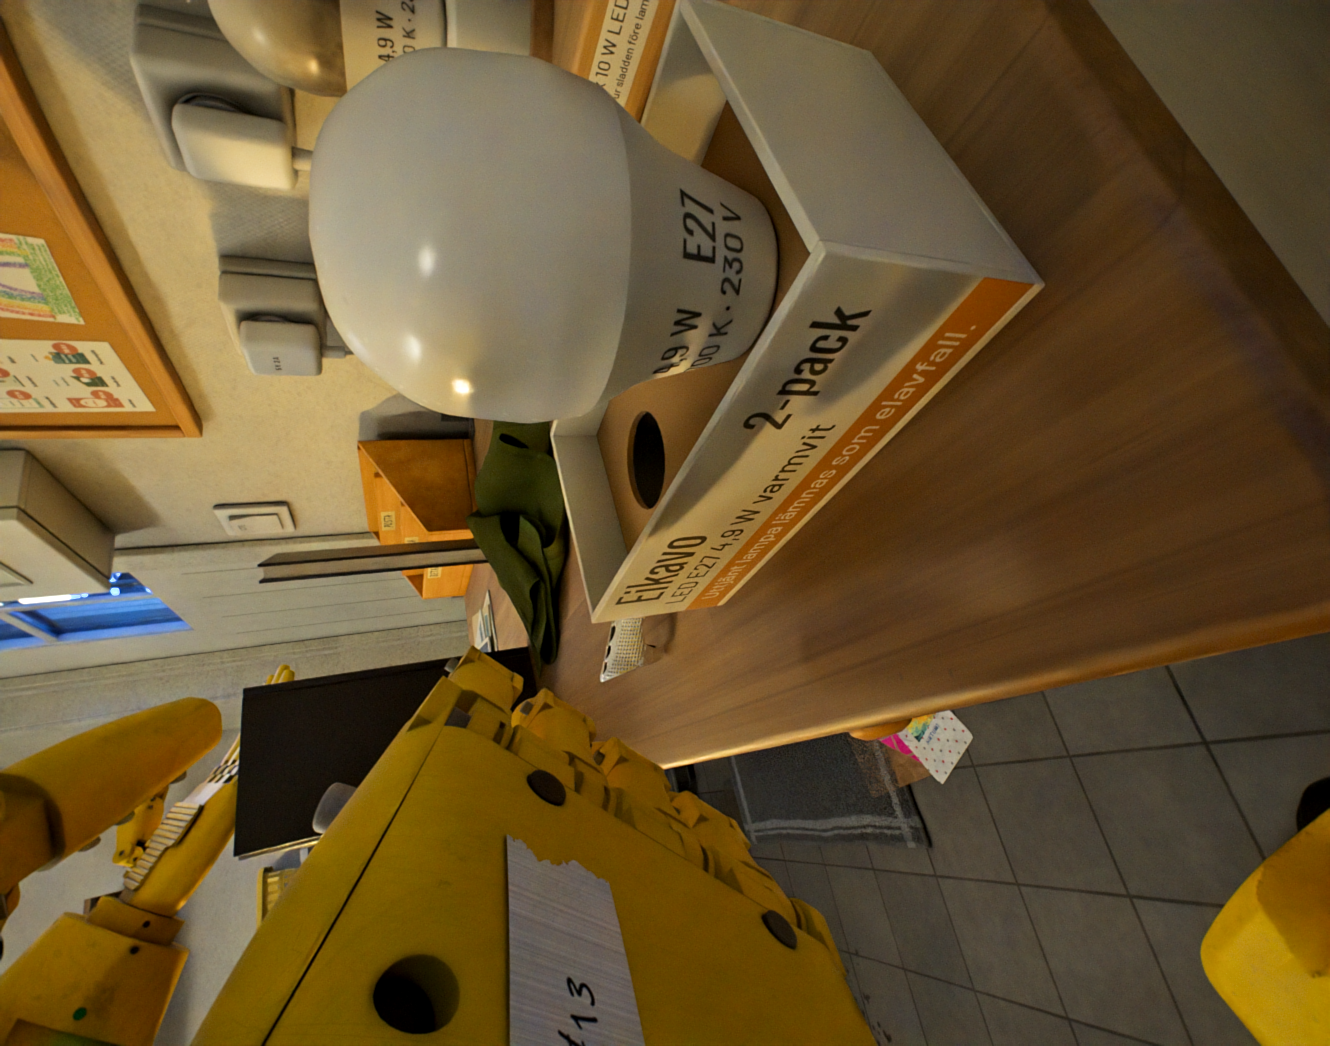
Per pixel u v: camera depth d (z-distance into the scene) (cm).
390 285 8.5
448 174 8.0
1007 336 10.8
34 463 61.8
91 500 71.0
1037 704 102.4
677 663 24.5
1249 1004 47.6
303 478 77.1
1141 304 8.9
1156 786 86.8
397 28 23.2
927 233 9.6
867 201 9.4
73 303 45.7
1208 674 80.4
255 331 45.9
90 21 32.1
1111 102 9.4
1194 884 83.4
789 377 10.5
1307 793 62.7
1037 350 10.4
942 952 124.5
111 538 77.8
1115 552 9.5
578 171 8.6
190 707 10.0
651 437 23.2
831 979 8.4
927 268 9.0
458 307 8.6
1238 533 8.1
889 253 8.8
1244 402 7.9
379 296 8.7
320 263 9.1
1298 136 18.7
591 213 8.7
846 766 146.5
